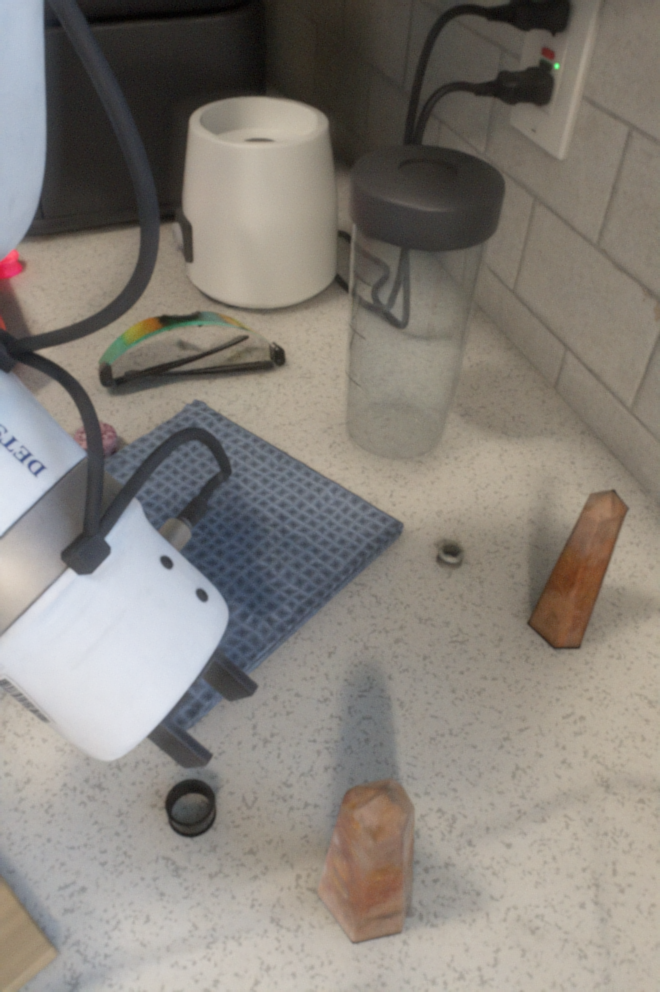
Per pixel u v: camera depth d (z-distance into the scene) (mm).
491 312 666
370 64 775
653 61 439
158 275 693
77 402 237
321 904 335
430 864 349
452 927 331
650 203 467
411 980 316
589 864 352
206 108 617
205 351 616
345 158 886
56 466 247
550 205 558
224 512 479
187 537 302
